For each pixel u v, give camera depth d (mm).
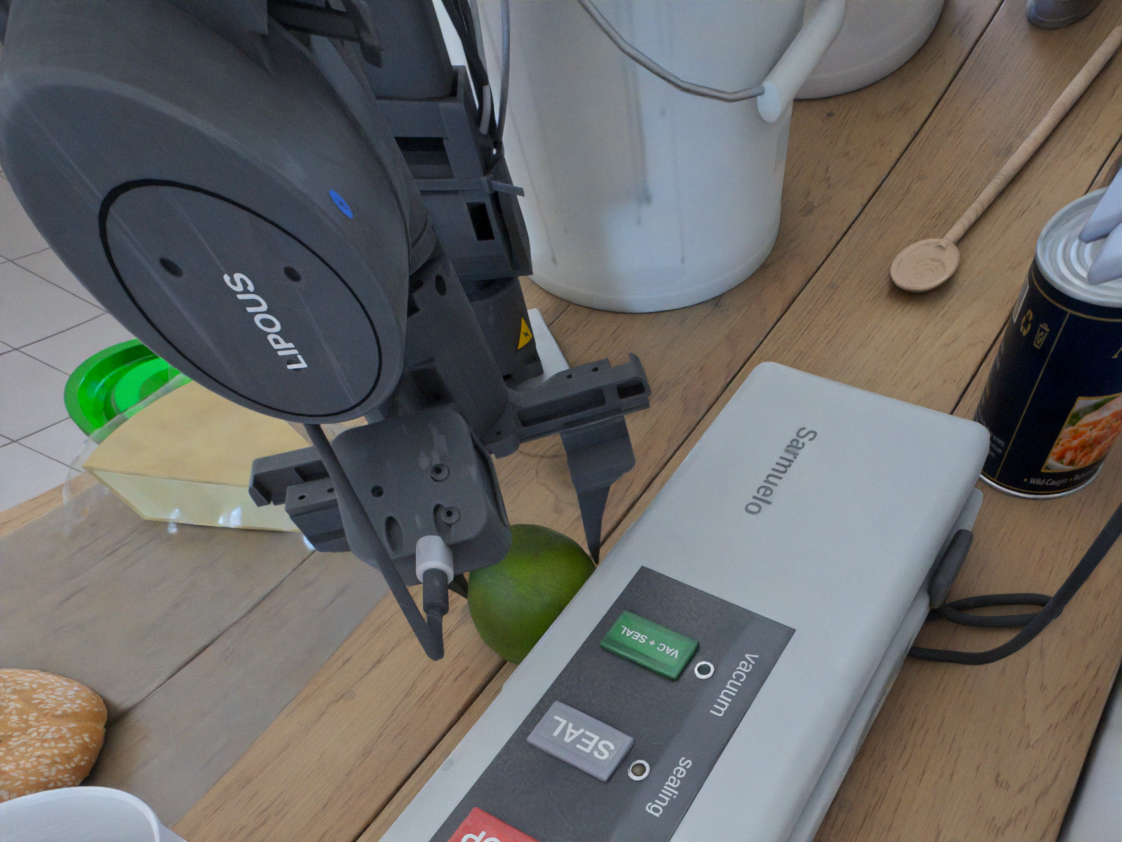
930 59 709
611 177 491
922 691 401
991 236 597
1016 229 599
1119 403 410
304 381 208
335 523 318
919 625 389
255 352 201
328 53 217
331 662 422
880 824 364
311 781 386
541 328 546
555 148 486
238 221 180
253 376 206
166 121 170
